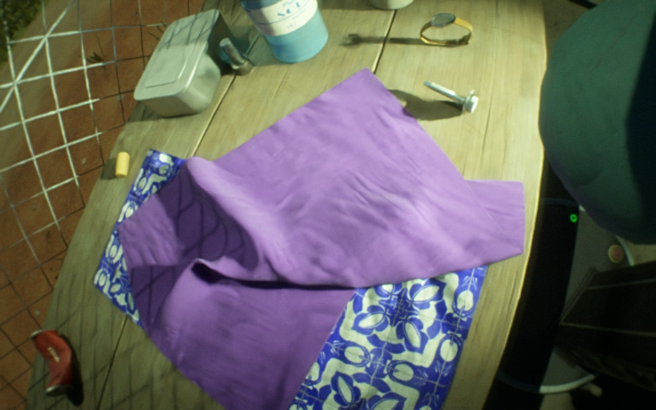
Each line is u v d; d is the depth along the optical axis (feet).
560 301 2.014
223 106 1.541
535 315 2.045
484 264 0.893
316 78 1.423
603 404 1.984
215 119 1.523
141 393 1.068
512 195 0.965
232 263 1.074
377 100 1.272
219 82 1.628
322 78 1.412
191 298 1.128
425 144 1.135
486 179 1.019
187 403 1.003
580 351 1.440
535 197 0.939
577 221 2.193
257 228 1.084
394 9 1.464
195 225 1.300
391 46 1.370
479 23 1.279
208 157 1.438
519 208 0.941
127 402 1.066
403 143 1.163
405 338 0.900
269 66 1.553
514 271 0.876
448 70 1.231
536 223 2.316
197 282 1.134
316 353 0.958
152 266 1.290
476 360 0.808
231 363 1.016
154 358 1.119
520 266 0.875
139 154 1.621
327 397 0.890
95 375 1.165
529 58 1.136
